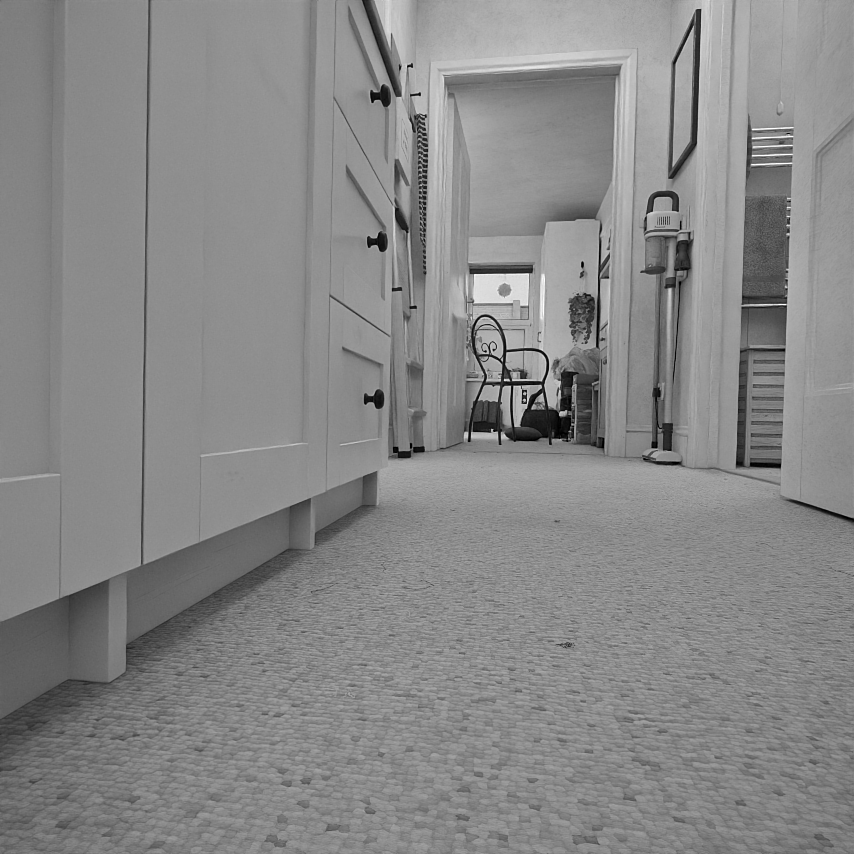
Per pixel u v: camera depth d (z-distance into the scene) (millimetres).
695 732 337
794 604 581
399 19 2596
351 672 405
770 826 260
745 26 2233
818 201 1262
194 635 465
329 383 772
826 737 335
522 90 4135
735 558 774
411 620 511
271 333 600
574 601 575
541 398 6315
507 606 555
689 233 2422
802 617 543
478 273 7580
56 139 309
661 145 2867
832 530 997
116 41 346
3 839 241
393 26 2476
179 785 278
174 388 415
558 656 440
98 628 380
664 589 623
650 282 2885
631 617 532
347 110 822
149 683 382
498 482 1620
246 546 643
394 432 2476
